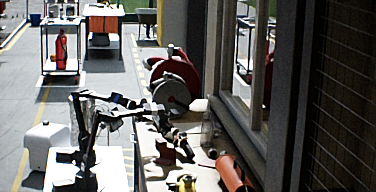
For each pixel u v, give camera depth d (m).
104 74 9.001
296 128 1.733
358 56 1.788
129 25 13.915
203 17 5.639
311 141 1.684
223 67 4.288
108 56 10.327
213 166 3.199
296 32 1.733
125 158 5.663
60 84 8.328
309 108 1.654
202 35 5.686
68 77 8.746
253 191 2.773
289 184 1.869
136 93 7.989
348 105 1.829
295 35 1.738
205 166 3.214
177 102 4.003
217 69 4.343
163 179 3.029
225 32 4.218
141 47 11.238
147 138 3.631
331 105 1.820
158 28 5.888
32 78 8.621
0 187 4.875
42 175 5.175
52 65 8.603
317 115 1.635
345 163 1.885
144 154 3.365
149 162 3.249
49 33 12.549
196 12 5.616
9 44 11.214
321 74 1.604
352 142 1.867
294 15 1.737
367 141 1.805
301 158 1.695
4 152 5.672
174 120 4.003
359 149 1.865
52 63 8.735
